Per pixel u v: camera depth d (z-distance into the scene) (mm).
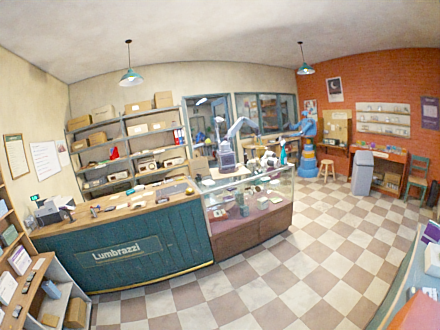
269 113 5001
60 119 1744
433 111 1019
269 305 1094
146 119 2774
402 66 1304
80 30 876
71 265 991
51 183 1391
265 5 1192
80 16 684
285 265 1500
